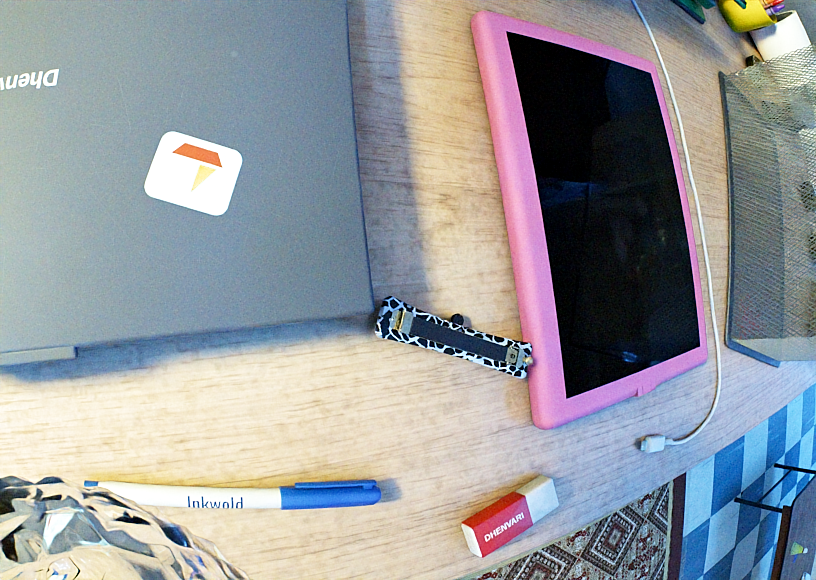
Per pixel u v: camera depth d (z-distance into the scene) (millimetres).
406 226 254
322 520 217
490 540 249
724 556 1769
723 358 406
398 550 234
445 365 258
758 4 462
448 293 263
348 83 216
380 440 236
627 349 307
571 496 297
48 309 144
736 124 445
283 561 204
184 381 192
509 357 262
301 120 204
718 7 517
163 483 181
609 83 326
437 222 263
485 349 255
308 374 222
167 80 173
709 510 1681
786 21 489
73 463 160
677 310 340
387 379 241
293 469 213
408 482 241
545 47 296
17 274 138
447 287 263
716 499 1711
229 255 185
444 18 278
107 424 172
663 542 1505
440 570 245
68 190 151
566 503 294
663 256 336
